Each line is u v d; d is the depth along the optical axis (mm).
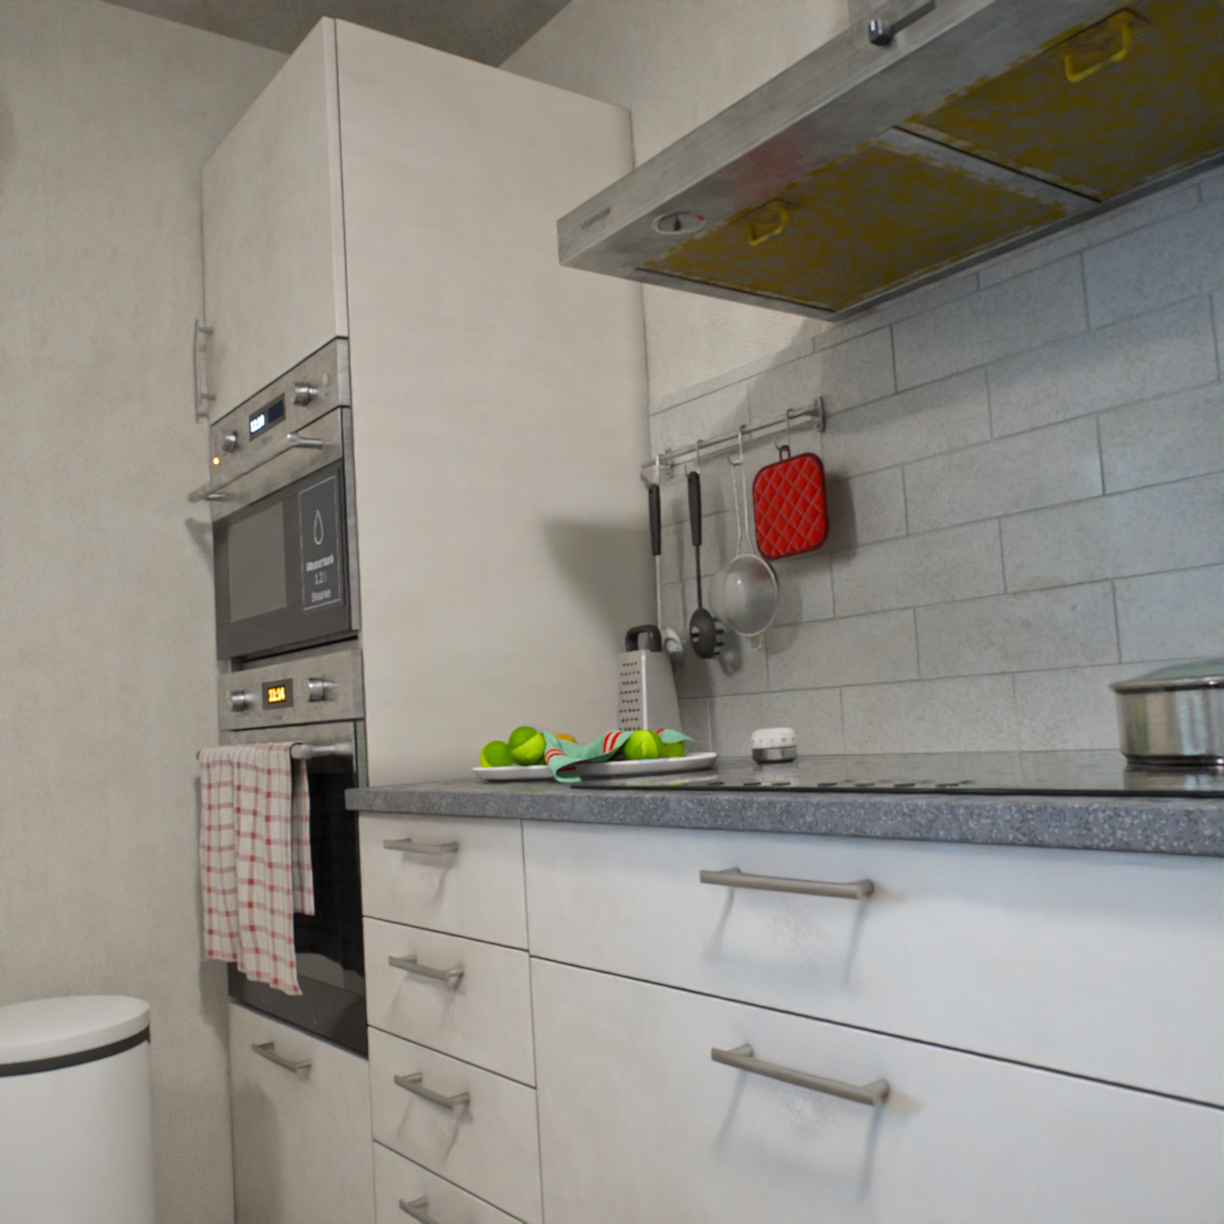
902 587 1718
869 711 1767
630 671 1980
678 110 2131
